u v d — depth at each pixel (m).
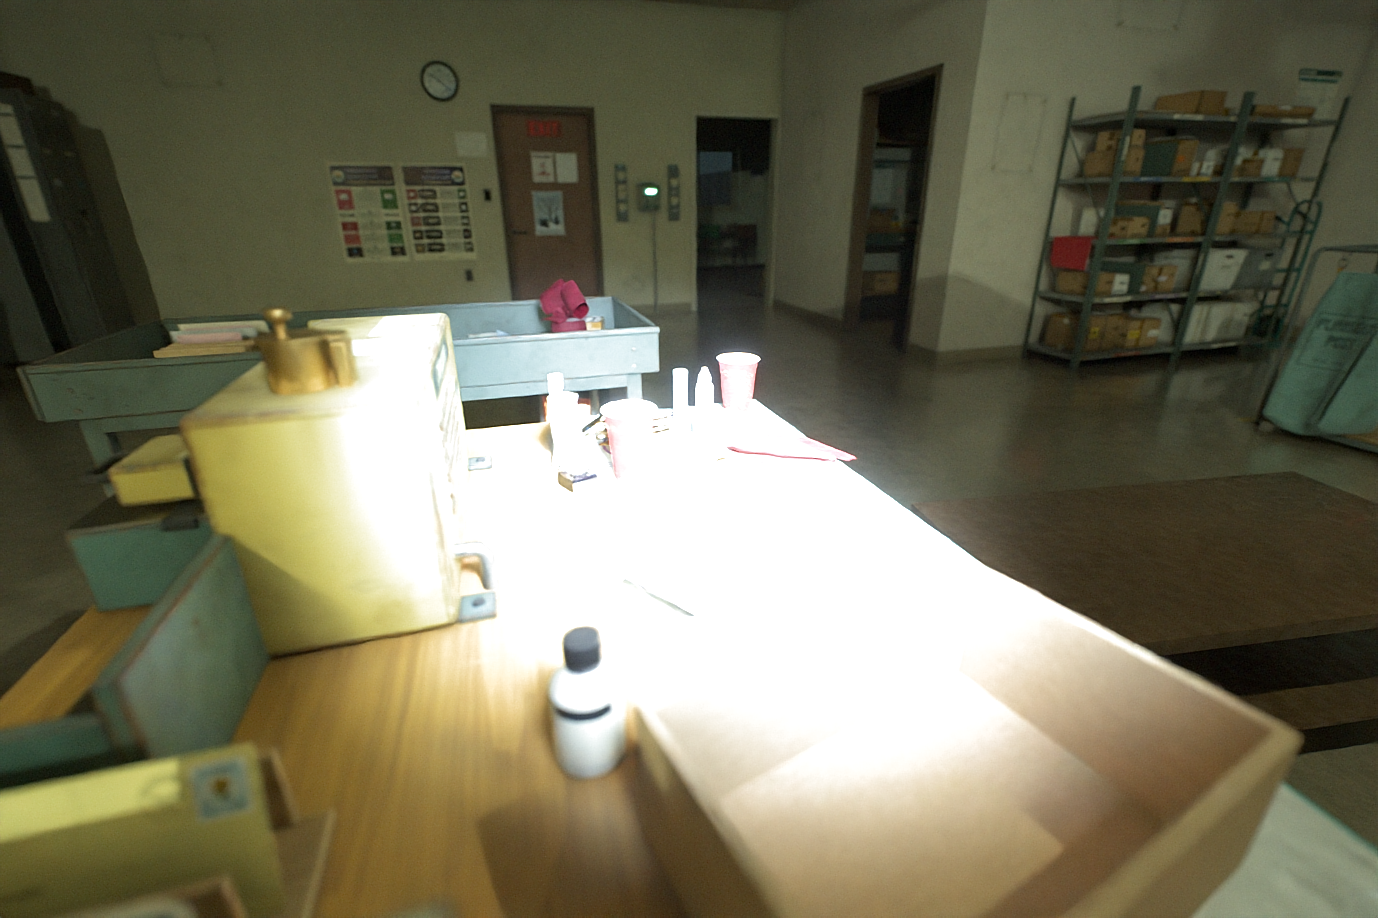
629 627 0.605
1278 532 1.500
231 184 5.691
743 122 10.795
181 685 0.417
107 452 1.527
